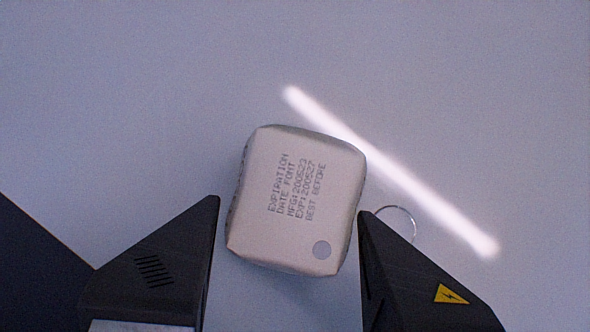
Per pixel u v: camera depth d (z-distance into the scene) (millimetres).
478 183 248
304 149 146
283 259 144
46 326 247
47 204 248
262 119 250
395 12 253
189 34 253
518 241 246
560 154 249
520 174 248
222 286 245
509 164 248
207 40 252
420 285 133
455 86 251
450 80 251
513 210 247
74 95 251
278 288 245
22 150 249
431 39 252
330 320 244
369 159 249
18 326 248
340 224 146
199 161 249
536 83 251
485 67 251
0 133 250
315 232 145
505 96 250
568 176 248
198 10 253
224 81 251
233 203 153
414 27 252
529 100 250
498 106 250
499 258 246
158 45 252
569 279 245
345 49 252
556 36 252
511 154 249
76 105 251
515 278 245
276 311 245
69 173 249
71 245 247
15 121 250
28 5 254
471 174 248
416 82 251
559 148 249
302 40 252
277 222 145
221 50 252
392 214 247
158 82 251
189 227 145
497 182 248
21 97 251
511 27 252
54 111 251
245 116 250
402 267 140
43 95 251
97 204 248
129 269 122
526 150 249
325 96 251
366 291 150
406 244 153
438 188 248
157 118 250
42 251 250
